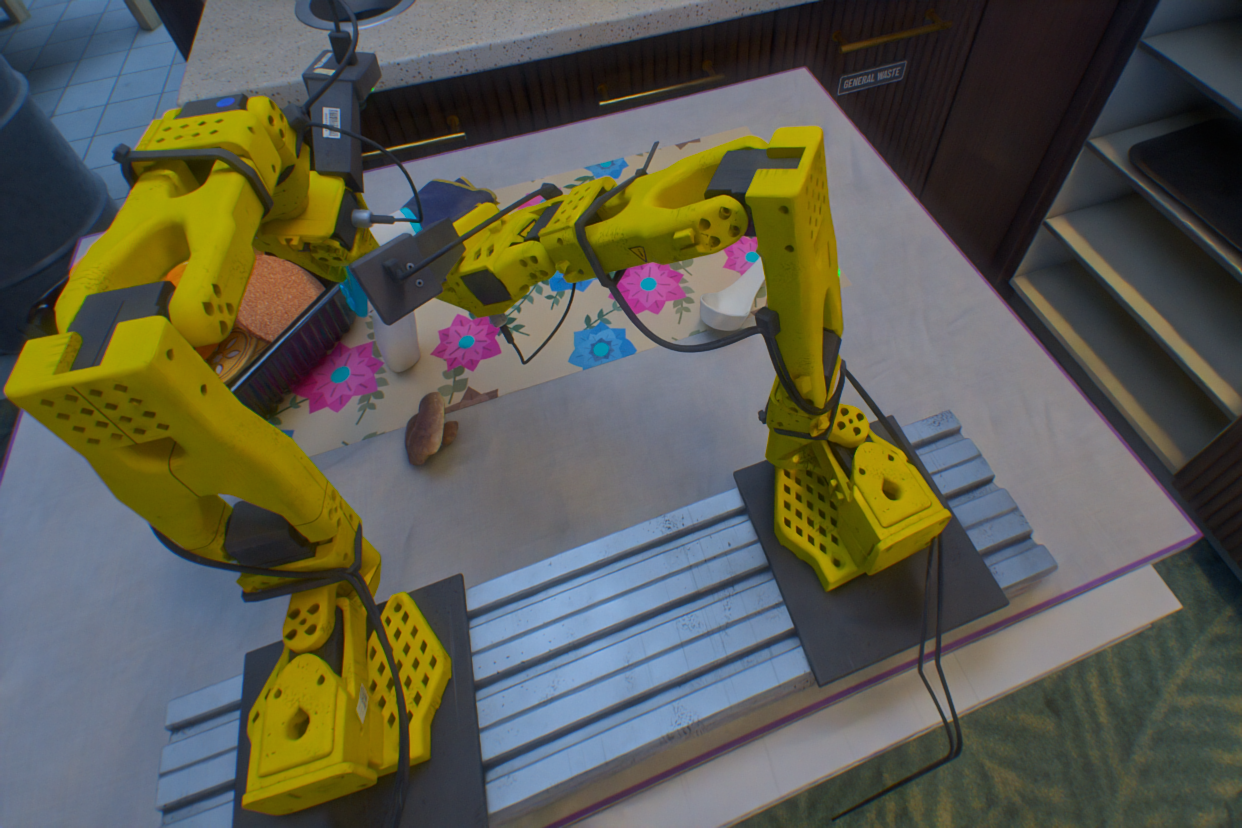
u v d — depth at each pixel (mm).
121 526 501
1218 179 1217
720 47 955
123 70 2575
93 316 241
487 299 405
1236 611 1229
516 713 379
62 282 571
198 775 365
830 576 397
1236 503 1156
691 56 952
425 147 868
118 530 499
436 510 500
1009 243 1553
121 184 2133
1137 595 449
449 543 483
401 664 381
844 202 702
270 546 311
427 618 407
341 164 407
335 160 407
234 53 805
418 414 510
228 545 306
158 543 492
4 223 1504
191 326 246
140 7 2700
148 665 440
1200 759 1089
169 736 413
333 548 330
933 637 393
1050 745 1111
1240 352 1225
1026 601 446
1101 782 1076
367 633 403
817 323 318
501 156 772
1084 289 1571
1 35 2813
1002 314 599
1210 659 1181
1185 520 477
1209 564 1285
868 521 364
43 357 222
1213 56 1113
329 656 337
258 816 348
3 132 1459
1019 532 434
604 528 486
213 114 321
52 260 1607
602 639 408
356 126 411
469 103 894
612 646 398
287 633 333
